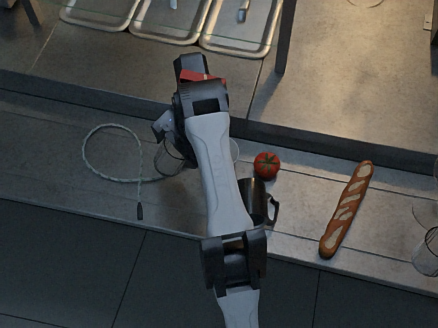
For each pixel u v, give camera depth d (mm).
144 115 1264
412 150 1119
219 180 736
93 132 1206
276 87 1208
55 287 1882
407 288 1028
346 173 1151
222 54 1261
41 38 1281
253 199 1035
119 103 1229
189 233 1074
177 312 1834
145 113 1256
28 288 1881
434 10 1314
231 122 1184
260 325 1812
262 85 1211
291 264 1926
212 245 707
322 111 1172
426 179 1144
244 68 1238
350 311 1841
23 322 1821
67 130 1208
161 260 1932
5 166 1157
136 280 1893
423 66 1239
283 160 1168
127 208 1104
